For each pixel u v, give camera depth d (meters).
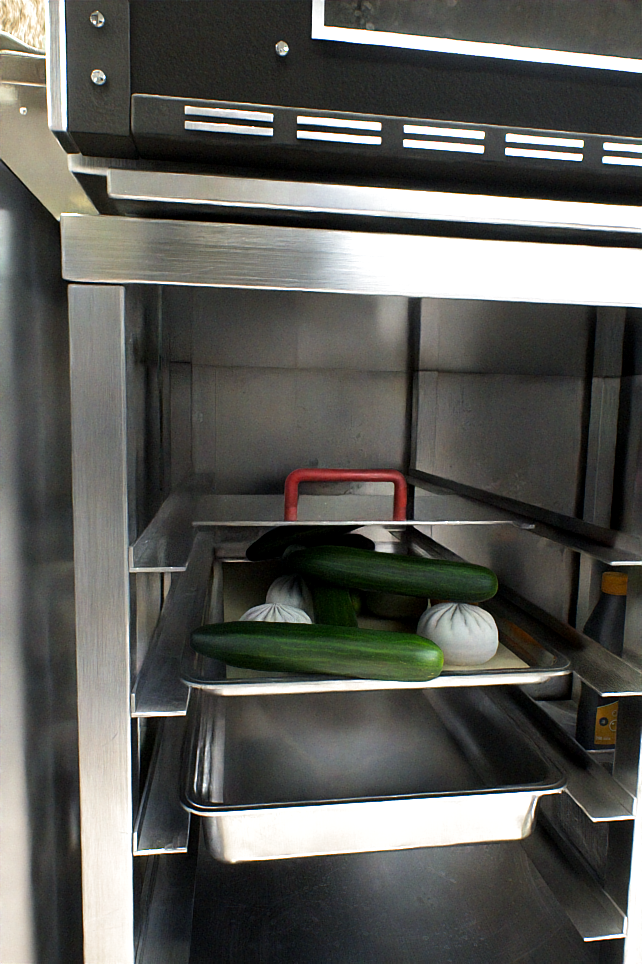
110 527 0.416
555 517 0.616
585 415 1.187
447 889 0.730
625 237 0.437
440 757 0.692
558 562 1.213
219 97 0.369
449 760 0.686
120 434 0.410
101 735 0.431
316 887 0.729
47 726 0.420
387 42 0.378
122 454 0.412
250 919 0.681
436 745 0.717
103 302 0.399
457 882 0.741
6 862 0.345
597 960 0.638
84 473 0.410
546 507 1.197
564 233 0.431
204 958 0.631
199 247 0.399
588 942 0.660
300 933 0.664
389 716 0.784
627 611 0.508
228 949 0.642
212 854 0.515
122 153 0.388
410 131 0.383
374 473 0.691
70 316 0.398
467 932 0.670
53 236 0.429
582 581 1.197
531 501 1.192
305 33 0.372
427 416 1.097
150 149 0.381
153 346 0.779
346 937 0.660
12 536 0.352
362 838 0.524
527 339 0.635
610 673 0.518
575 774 0.552
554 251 0.431
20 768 0.367
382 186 0.399
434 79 0.385
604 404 1.140
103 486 0.412
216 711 0.773
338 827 0.519
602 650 0.537
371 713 0.791
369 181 0.428
